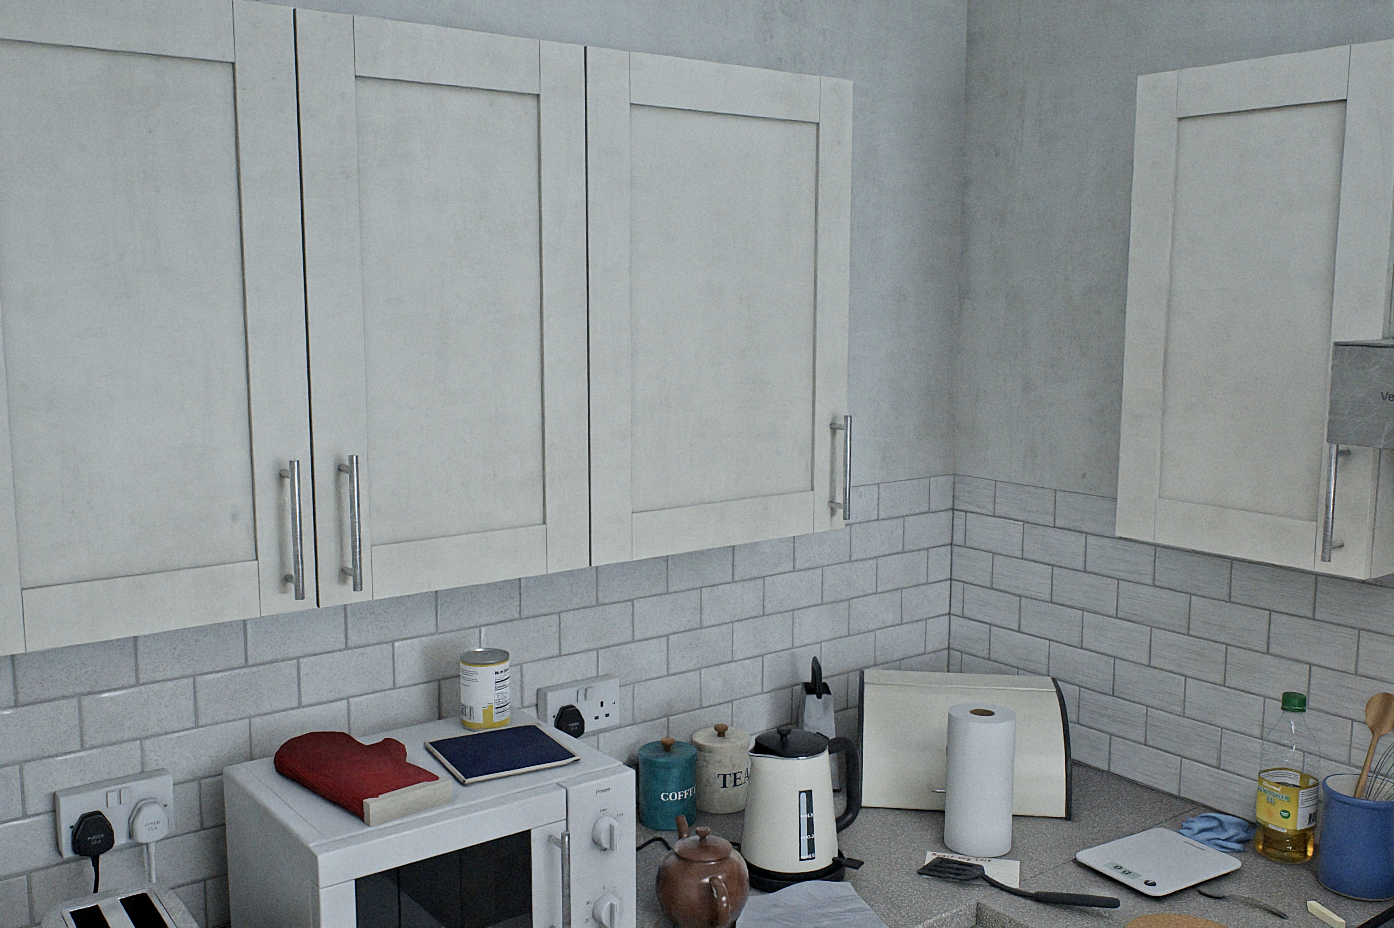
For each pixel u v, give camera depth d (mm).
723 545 2002
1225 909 1986
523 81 1707
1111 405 2470
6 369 1385
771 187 1990
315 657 1968
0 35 1340
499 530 1761
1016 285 2623
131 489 1475
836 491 2134
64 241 1405
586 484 1837
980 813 2152
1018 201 2602
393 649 2046
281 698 1943
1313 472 1839
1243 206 1888
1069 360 2537
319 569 1613
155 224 1459
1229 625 2309
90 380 1436
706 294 1937
